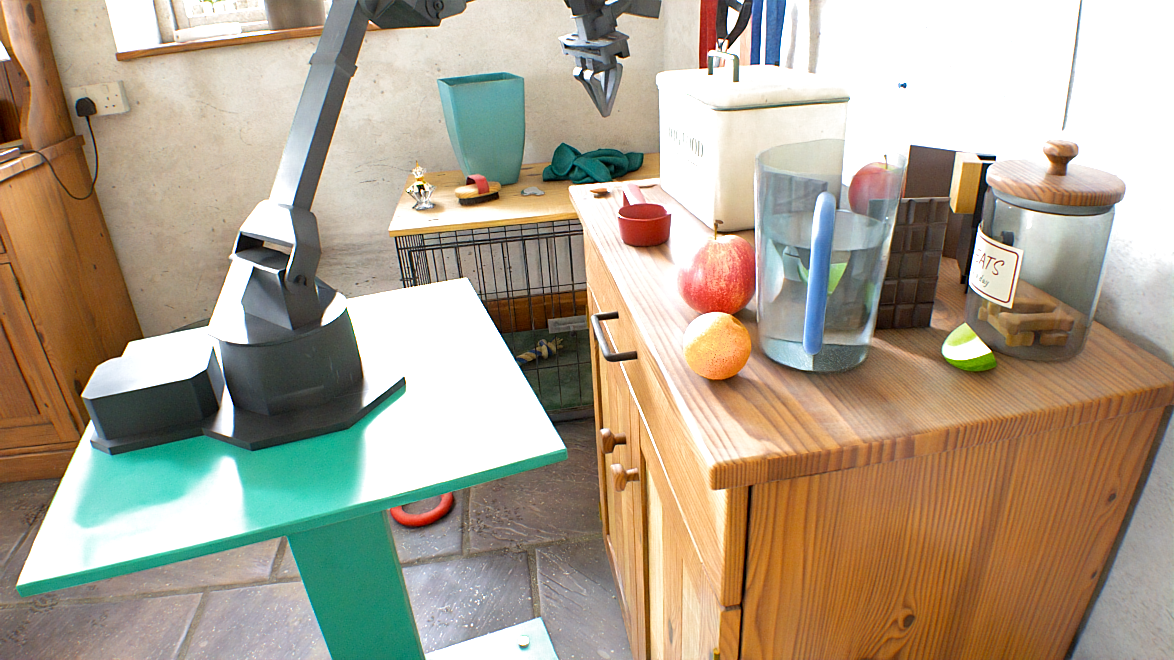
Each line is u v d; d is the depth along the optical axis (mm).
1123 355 546
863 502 510
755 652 564
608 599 1372
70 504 529
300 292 618
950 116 816
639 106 2129
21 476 1763
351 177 2070
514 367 706
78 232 1817
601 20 936
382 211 2129
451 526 1586
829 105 825
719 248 615
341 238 2142
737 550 511
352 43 636
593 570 1445
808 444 466
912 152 745
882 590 559
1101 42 579
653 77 2099
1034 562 585
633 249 831
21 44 1599
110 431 596
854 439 469
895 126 936
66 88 1812
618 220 841
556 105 2085
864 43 983
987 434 484
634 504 928
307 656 1265
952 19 779
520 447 581
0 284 1553
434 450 583
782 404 512
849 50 1028
